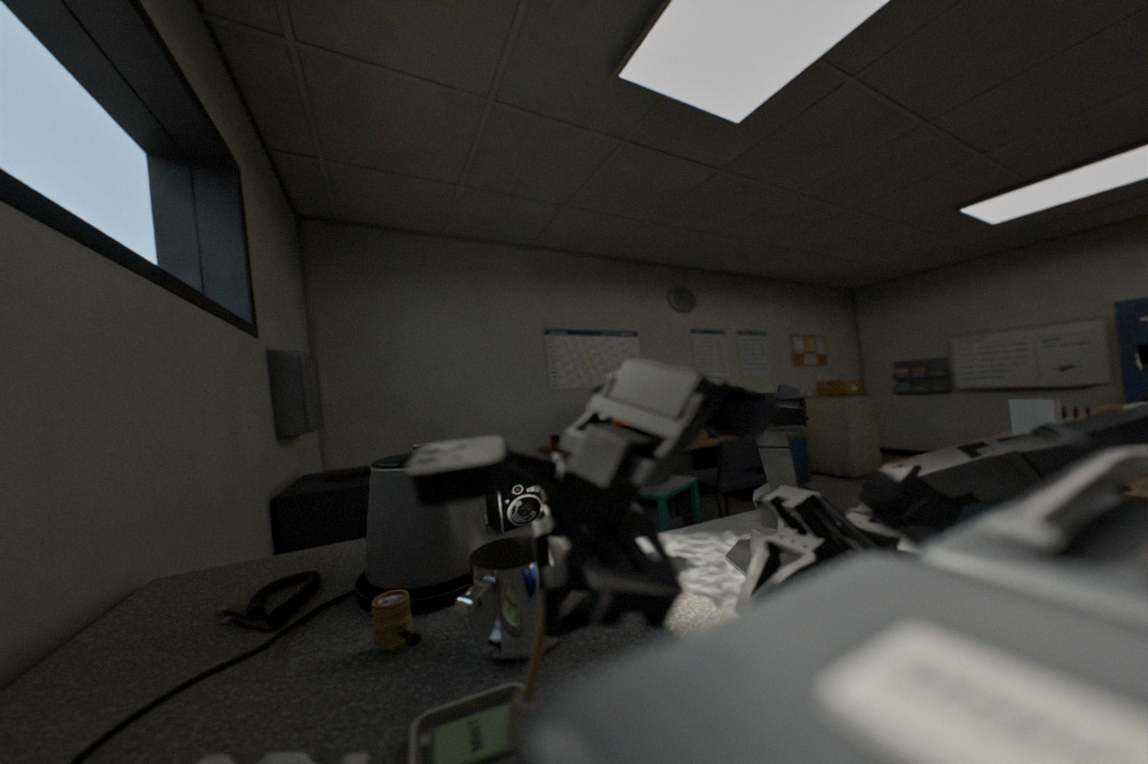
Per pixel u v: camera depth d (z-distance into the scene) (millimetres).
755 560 297
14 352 398
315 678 326
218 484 829
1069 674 55
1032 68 1383
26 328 415
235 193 1161
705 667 60
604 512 210
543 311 2750
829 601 76
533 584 338
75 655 380
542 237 2586
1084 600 75
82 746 271
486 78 1287
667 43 1165
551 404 2741
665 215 2372
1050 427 276
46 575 407
